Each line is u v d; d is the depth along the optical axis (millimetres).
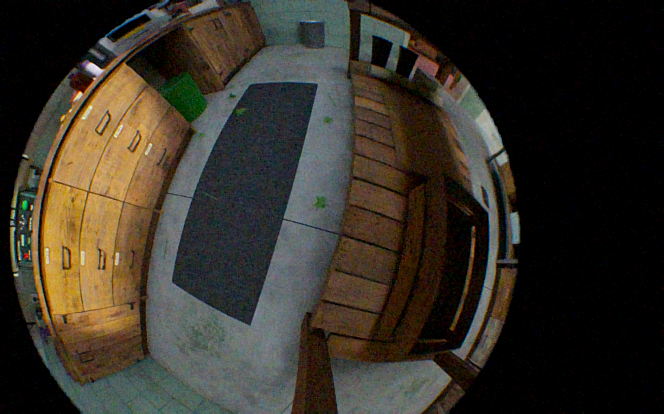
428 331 266
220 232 786
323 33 528
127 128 447
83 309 363
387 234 394
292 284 671
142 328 880
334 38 602
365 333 374
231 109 897
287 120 761
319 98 727
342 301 414
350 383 506
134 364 679
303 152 720
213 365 729
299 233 687
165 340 851
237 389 669
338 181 661
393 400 346
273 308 681
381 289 381
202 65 650
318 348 359
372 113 428
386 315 342
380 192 411
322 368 267
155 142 661
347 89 678
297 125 739
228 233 773
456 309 190
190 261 824
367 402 423
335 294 423
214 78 818
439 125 282
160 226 934
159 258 909
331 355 394
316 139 708
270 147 767
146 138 591
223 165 831
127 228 668
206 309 773
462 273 215
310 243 670
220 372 712
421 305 209
